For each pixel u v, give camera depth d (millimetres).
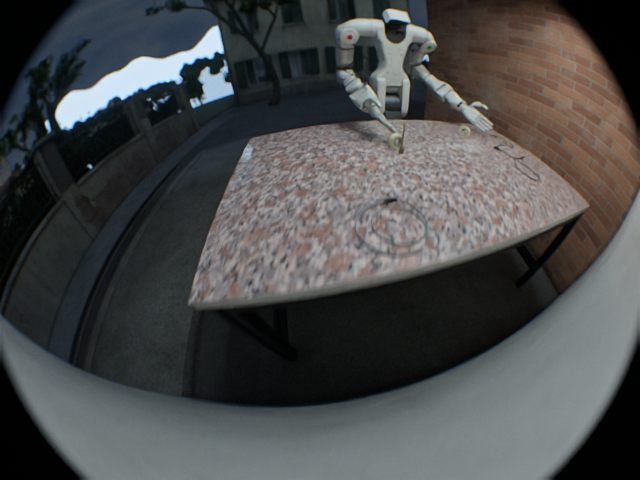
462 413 100
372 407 313
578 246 510
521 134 843
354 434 146
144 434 70
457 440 58
